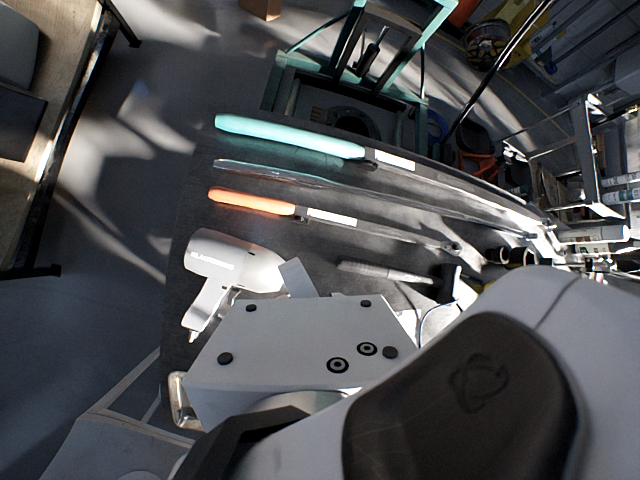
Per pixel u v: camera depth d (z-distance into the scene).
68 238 0.935
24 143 0.746
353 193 0.472
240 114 0.441
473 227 0.583
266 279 0.358
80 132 0.966
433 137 1.609
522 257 0.537
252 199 0.409
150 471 0.360
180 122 1.163
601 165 0.997
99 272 0.995
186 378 0.065
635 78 1.975
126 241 1.055
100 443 0.340
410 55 1.018
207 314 0.365
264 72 1.312
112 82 1.025
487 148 1.694
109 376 0.948
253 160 0.443
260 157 0.447
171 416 0.362
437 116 1.636
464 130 1.725
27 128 0.753
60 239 0.917
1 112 0.739
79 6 0.844
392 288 0.504
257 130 0.414
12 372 0.821
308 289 0.157
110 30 0.891
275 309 0.115
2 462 0.812
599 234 0.560
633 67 1.949
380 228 0.485
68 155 0.942
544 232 0.693
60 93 0.794
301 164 0.468
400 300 0.508
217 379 0.066
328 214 0.455
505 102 2.001
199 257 0.331
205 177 0.417
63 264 0.916
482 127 1.689
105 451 0.341
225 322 0.102
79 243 0.960
